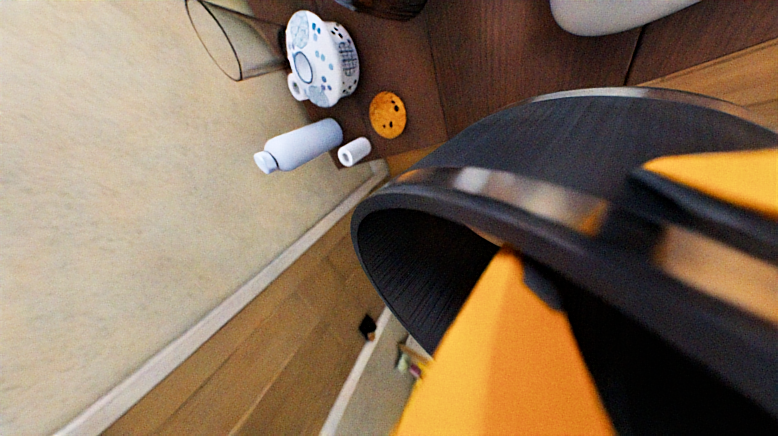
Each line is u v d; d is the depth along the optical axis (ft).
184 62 2.153
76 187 1.731
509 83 0.866
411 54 1.001
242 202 2.443
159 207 1.975
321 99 1.135
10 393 1.655
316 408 3.248
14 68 1.656
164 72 2.054
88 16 1.847
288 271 2.864
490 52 0.845
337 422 3.470
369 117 1.355
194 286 2.140
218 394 2.357
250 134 2.528
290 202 2.899
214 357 2.280
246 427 2.548
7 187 1.607
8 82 1.640
